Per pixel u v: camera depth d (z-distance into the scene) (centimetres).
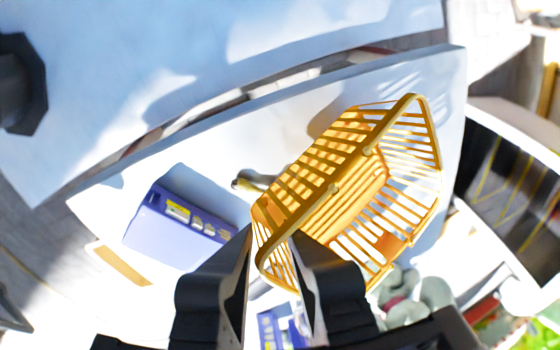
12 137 25.6
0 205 64.4
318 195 12.8
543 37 73.1
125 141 33.8
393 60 22.6
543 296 41.3
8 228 72.9
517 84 89.4
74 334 168.1
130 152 34.9
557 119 71.1
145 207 20.5
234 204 27.8
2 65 15.8
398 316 31.0
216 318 7.0
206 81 32.0
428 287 34.1
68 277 103.9
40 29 19.0
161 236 23.0
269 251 12.0
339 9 29.5
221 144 23.2
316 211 23.3
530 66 83.7
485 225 75.1
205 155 23.5
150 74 29.3
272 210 20.9
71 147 31.3
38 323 151.5
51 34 20.4
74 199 22.4
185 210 24.6
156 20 25.3
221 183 25.8
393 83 23.0
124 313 137.3
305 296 10.9
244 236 12.7
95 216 24.5
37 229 78.7
